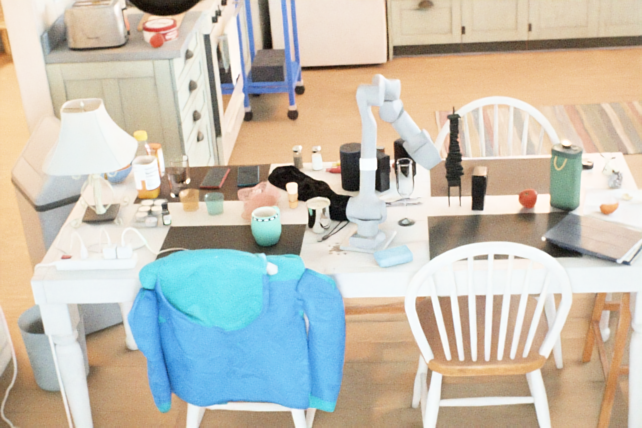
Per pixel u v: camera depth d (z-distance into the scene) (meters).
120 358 4.124
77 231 3.477
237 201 3.601
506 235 3.263
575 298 4.301
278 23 6.819
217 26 5.362
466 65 6.878
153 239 3.393
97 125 3.344
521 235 3.257
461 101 6.318
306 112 6.319
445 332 3.146
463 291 3.128
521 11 6.845
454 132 3.352
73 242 3.409
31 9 4.537
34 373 3.958
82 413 3.477
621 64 6.711
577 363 3.905
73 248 3.372
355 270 3.135
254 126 6.174
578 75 6.584
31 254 4.311
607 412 3.491
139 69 4.645
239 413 3.768
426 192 3.570
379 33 6.808
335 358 3.122
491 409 3.697
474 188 3.393
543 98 6.277
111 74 4.664
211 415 3.768
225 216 3.506
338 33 6.825
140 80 4.677
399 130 3.433
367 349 4.072
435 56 7.077
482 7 6.857
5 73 7.333
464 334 3.328
